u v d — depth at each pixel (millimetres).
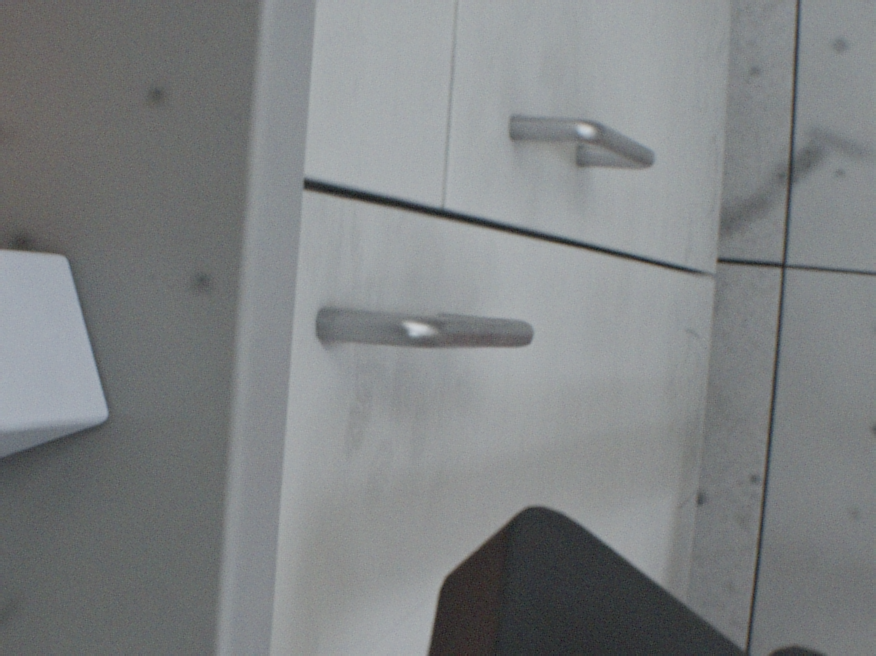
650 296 958
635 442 958
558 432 797
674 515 1095
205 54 412
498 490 715
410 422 606
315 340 519
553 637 71
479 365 673
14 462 442
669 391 1036
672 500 1083
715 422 1253
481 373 676
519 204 702
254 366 418
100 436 431
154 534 426
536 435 761
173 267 420
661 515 1054
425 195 596
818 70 1201
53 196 433
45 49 431
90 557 435
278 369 431
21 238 437
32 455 440
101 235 427
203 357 418
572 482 832
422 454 621
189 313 419
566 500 824
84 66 427
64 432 425
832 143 1201
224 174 412
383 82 549
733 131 1232
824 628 1227
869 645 1213
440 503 646
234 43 409
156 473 425
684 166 1018
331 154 516
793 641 1237
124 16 421
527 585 72
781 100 1215
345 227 532
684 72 997
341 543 557
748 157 1229
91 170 428
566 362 797
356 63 526
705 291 1121
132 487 428
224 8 410
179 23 415
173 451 423
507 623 69
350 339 517
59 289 422
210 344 417
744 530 1248
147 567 428
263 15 406
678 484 1097
